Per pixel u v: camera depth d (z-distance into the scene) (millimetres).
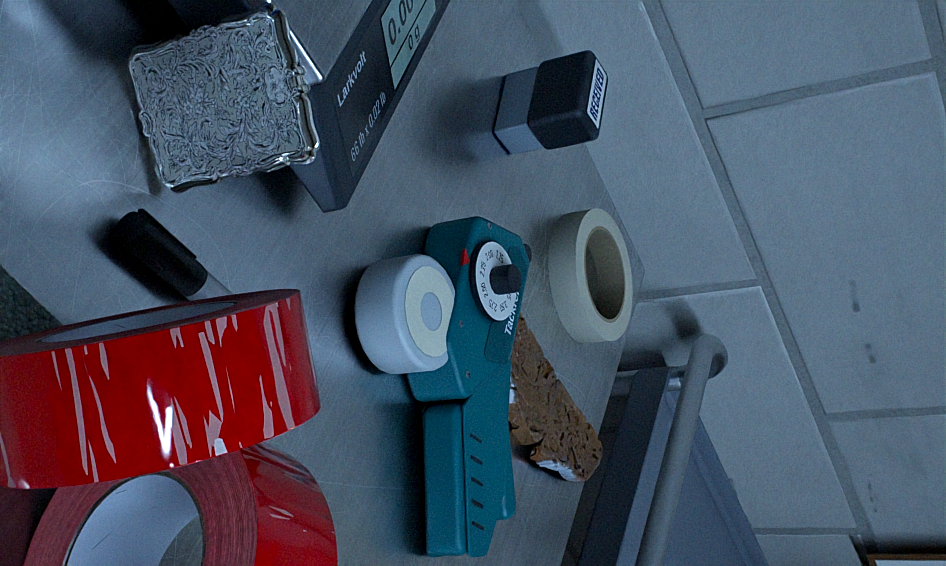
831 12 859
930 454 1173
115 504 465
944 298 1020
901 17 845
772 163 975
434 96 794
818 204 990
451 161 803
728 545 1281
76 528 461
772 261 1053
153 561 492
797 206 999
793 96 924
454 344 700
